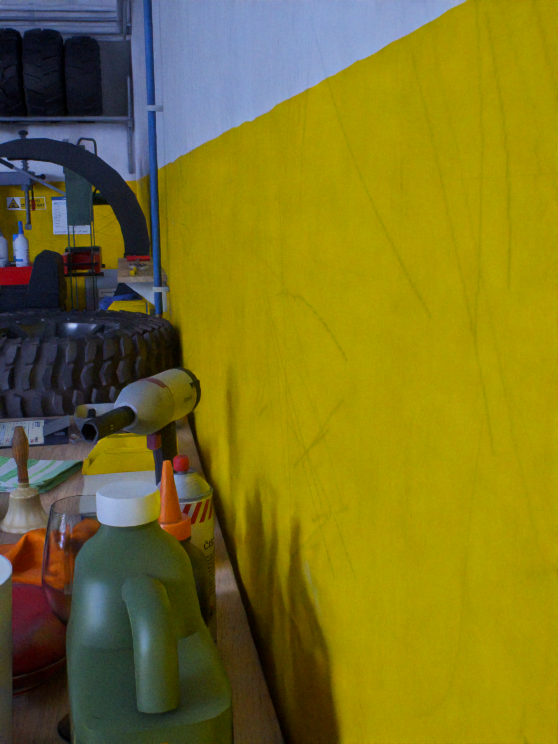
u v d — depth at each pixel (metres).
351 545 0.633
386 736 0.564
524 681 0.358
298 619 0.855
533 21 0.326
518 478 0.355
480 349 0.388
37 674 0.959
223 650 1.079
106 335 2.303
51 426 2.070
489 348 0.378
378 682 0.577
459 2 0.394
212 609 1.028
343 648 0.672
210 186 1.498
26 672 0.949
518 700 0.364
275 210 0.883
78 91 6.872
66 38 7.350
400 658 0.526
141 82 5.034
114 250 7.764
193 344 2.026
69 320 2.699
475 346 0.393
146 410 1.180
